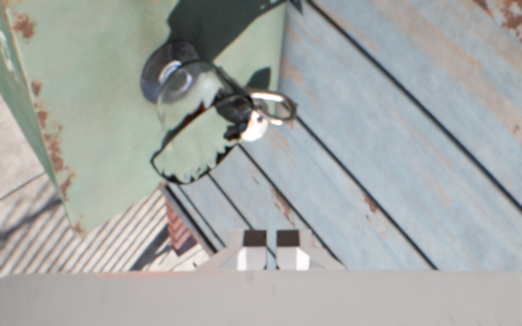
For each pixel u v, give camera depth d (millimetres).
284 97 724
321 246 1048
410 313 166
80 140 643
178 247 2558
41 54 518
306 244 212
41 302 150
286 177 1030
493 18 534
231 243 207
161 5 596
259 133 845
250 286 168
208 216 1447
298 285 171
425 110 680
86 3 518
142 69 644
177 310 154
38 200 1864
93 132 652
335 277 177
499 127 610
